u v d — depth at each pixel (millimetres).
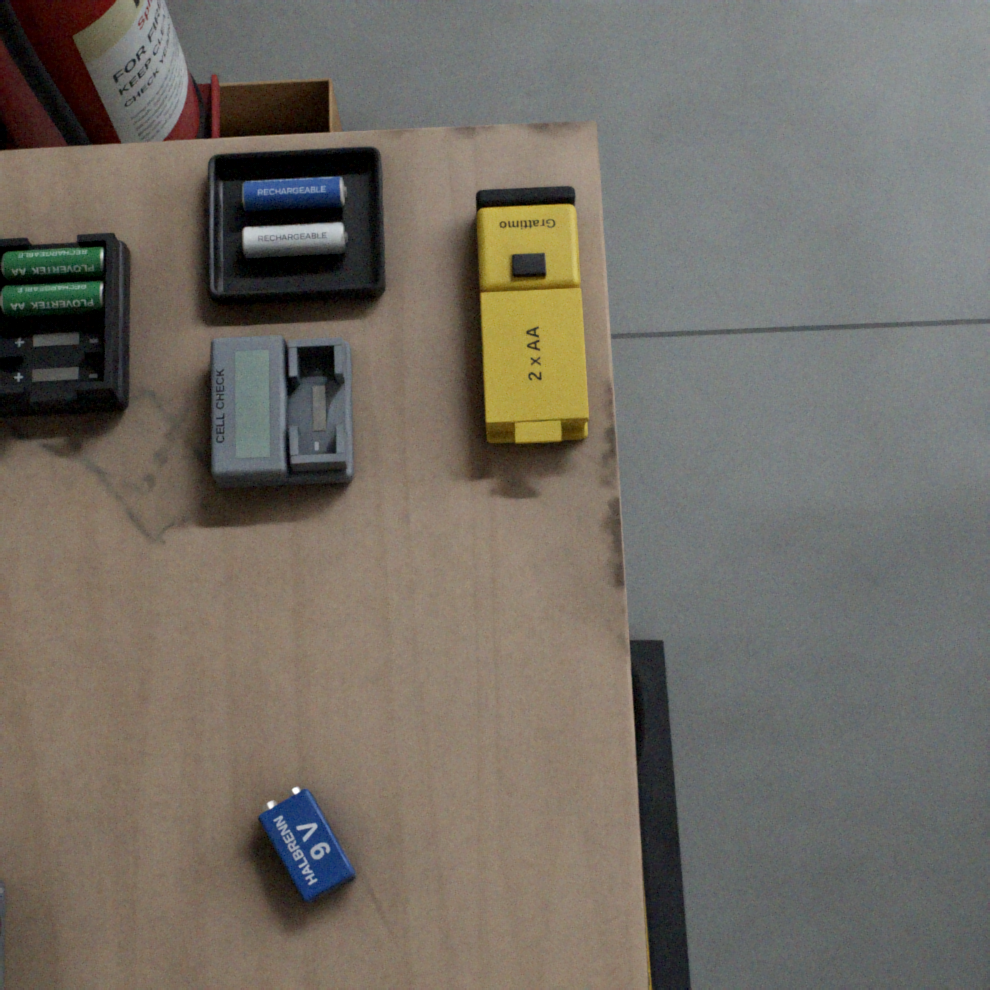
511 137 963
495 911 868
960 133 1939
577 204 954
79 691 895
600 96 1952
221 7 1982
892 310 1891
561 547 910
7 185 960
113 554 911
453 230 951
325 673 896
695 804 1772
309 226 934
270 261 945
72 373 917
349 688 894
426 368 933
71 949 865
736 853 1761
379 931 866
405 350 935
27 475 922
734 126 1942
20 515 917
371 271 943
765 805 1771
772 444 1858
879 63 1959
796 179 1927
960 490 1845
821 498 1844
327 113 1896
